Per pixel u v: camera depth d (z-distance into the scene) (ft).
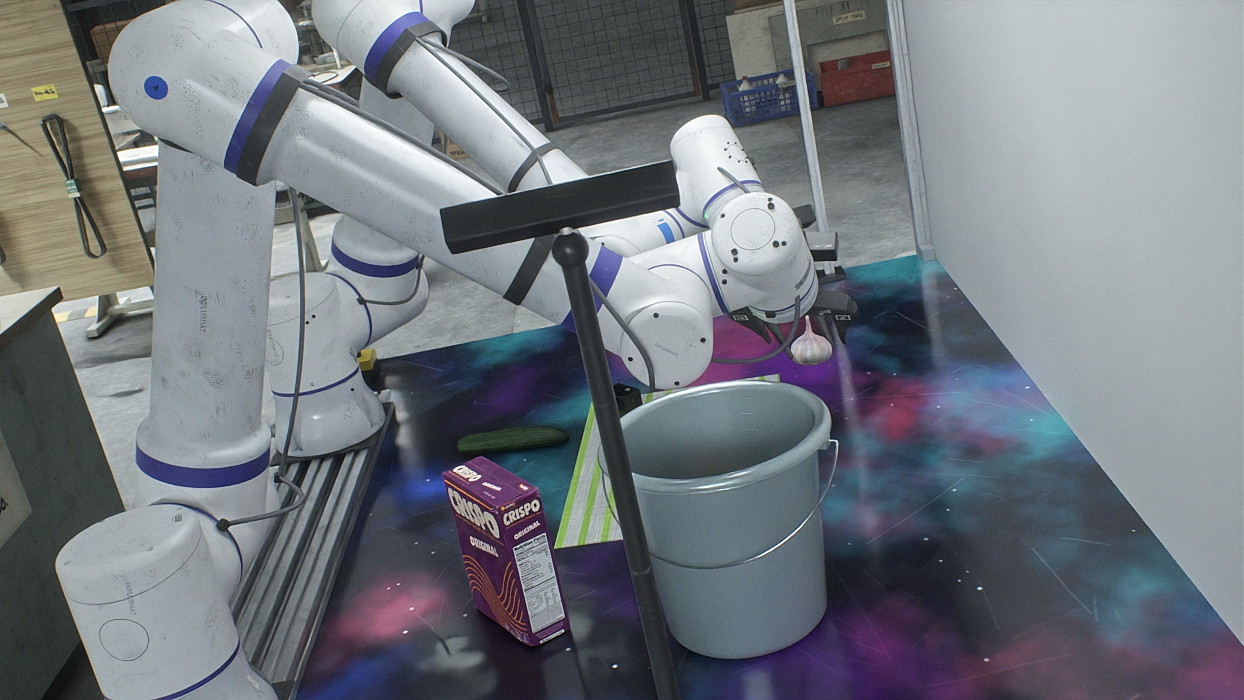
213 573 5.399
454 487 6.106
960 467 6.789
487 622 6.315
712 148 6.804
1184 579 5.589
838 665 5.494
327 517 7.360
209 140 4.658
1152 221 5.197
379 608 6.630
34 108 17.001
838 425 7.481
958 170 8.351
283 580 6.809
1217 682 4.984
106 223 17.499
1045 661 5.272
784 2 8.996
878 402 7.651
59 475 12.660
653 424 5.976
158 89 4.575
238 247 5.315
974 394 7.510
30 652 11.677
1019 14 6.427
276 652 6.182
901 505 6.557
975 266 8.394
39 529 12.156
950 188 8.682
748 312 5.930
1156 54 4.844
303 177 4.737
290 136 4.675
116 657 5.203
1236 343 4.633
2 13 16.614
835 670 5.468
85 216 17.468
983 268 8.186
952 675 5.299
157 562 5.135
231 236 5.282
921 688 5.263
